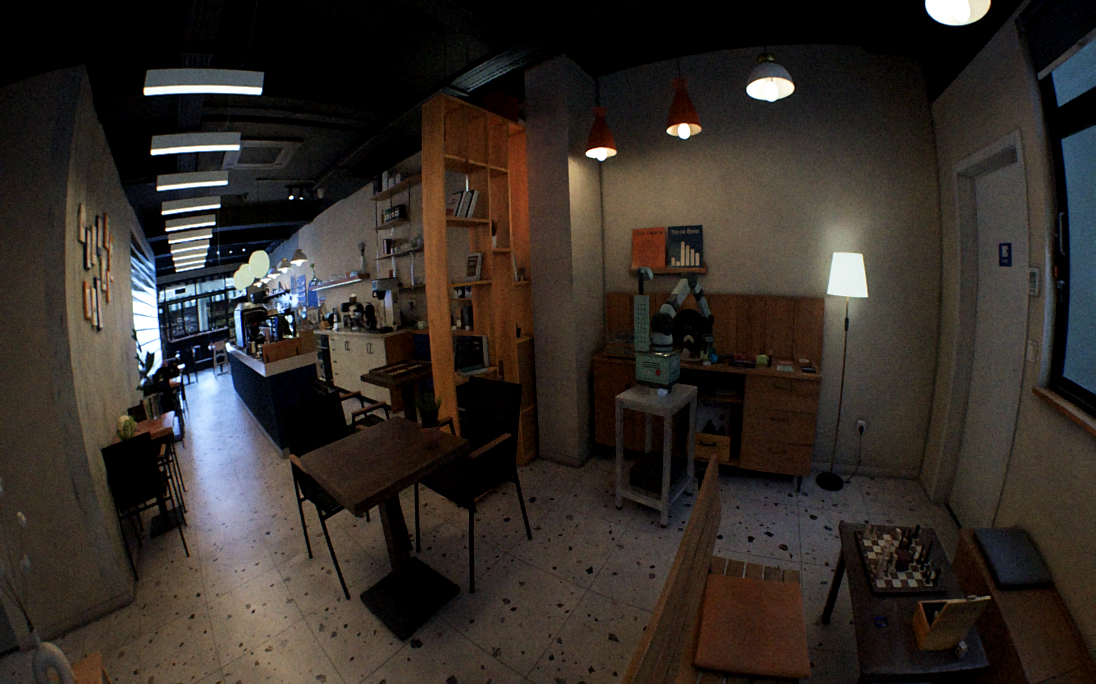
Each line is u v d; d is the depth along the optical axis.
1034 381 0.674
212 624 1.183
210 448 3.297
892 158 1.884
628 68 2.970
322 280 6.676
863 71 1.864
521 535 2.338
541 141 2.896
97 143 0.898
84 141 0.660
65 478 0.592
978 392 1.355
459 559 2.106
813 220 2.368
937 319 1.844
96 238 1.110
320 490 1.894
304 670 1.186
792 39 2.144
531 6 2.226
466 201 2.595
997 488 0.915
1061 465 0.410
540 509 2.617
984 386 1.280
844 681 0.987
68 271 0.654
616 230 3.315
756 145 2.516
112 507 1.037
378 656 1.378
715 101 2.624
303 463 1.506
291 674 1.139
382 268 5.507
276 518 2.274
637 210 3.175
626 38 2.918
